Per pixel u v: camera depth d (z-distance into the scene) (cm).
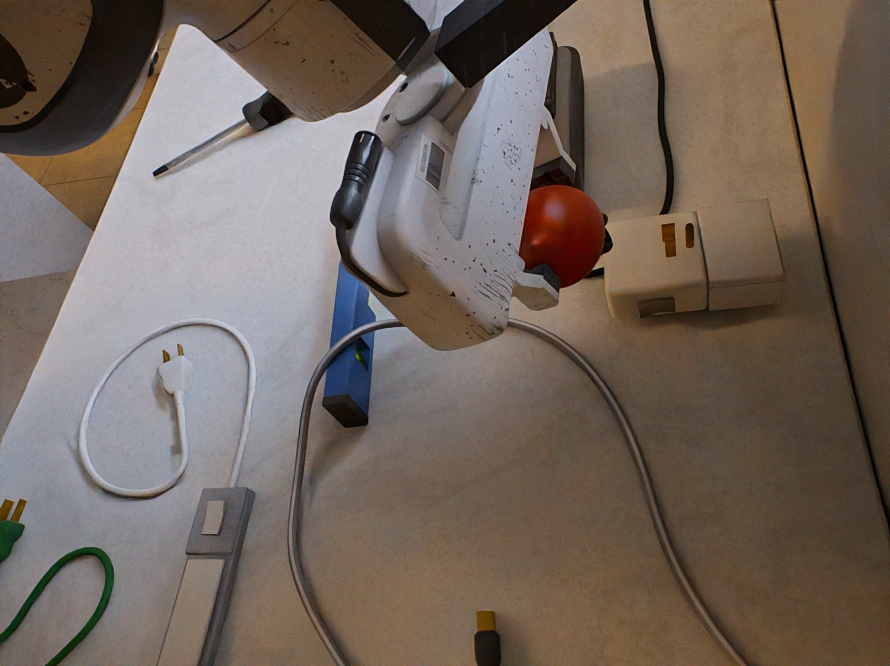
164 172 74.0
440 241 28.5
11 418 62.2
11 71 24.6
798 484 41.1
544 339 50.7
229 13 25.7
